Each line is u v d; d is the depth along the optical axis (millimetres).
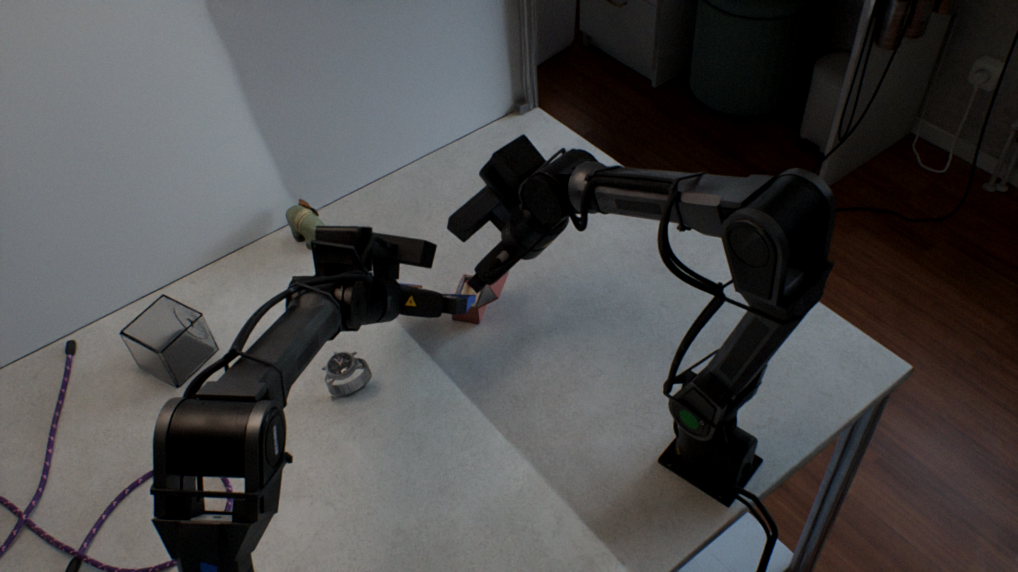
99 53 1063
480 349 1198
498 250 1076
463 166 1476
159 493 650
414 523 1022
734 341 850
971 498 1899
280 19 1188
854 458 1270
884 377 1129
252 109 1239
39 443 1130
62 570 1005
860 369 1140
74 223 1168
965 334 2210
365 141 1401
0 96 1020
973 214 2508
